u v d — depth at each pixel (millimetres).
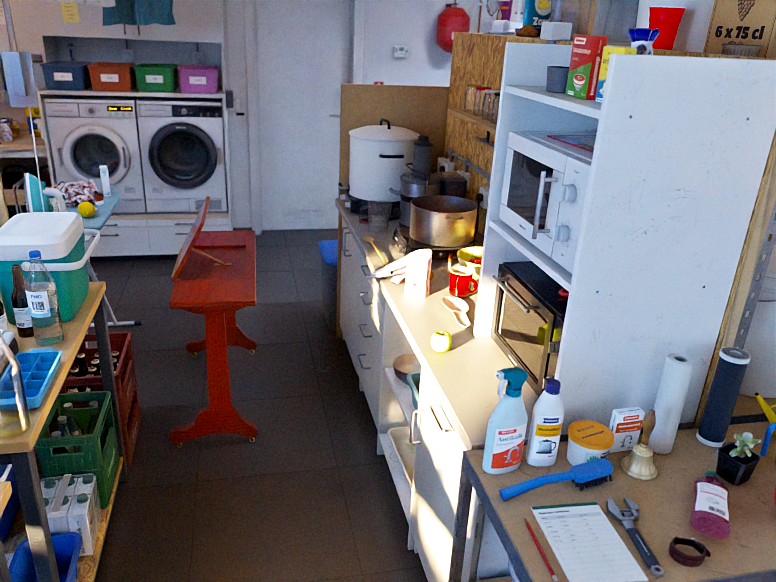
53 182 4654
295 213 5902
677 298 1517
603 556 1236
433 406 1907
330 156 5765
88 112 4546
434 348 1975
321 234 5884
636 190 1379
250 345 3716
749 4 1722
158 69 4537
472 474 1477
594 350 1525
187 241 3001
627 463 1488
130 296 4429
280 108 5512
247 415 3181
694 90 1316
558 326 1603
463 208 2901
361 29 5291
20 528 2245
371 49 5381
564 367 1526
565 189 1456
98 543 2199
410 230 2812
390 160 3192
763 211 1469
